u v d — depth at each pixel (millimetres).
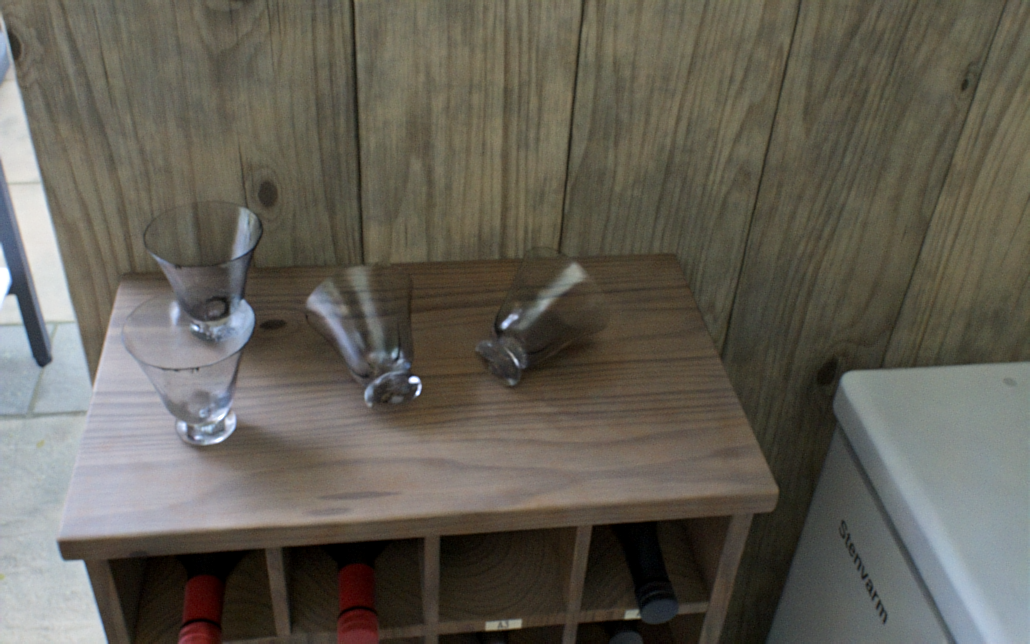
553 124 961
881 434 983
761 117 986
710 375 915
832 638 1104
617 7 902
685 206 1035
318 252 1011
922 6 939
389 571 916
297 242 1001
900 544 963
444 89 926
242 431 834
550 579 919
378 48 895
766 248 1080
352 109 926
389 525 778
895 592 967
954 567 867
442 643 1004
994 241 1115
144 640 851
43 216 2699
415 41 896
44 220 2685
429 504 785
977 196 1076
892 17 942
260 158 943
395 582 908
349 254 1017
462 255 1035
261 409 854
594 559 938
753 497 814
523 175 989
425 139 953
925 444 972
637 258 1047
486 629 889
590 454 834
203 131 920
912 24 948
